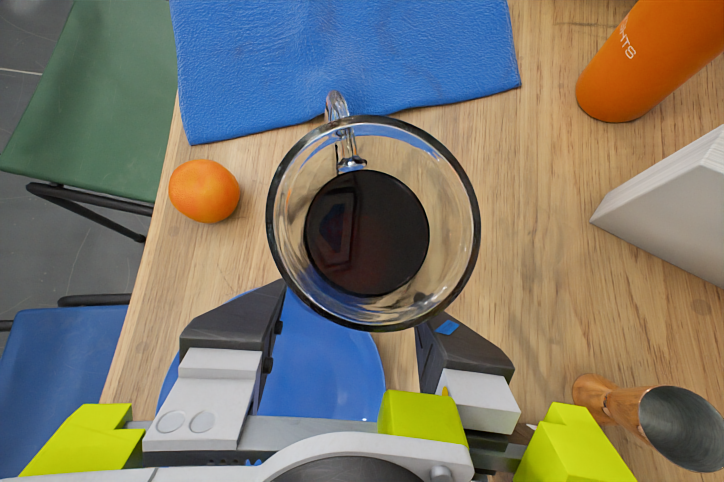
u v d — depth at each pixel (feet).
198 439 0.344
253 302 0.502
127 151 2.461
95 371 2.141
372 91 1.396
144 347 1.227
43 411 2.108
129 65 2.610
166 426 0.352
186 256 1.295
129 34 2.665
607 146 1.329
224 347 0.415
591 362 1.163
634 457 1.105
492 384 0.439
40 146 2.483
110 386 1.205
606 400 1.038
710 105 1.346
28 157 2.467
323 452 0.318
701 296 1.200
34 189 2.496
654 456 1.105
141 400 1.190
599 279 1.221
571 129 1.351
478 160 1.339
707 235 1.041
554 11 1.467
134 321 1.249
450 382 0.429
